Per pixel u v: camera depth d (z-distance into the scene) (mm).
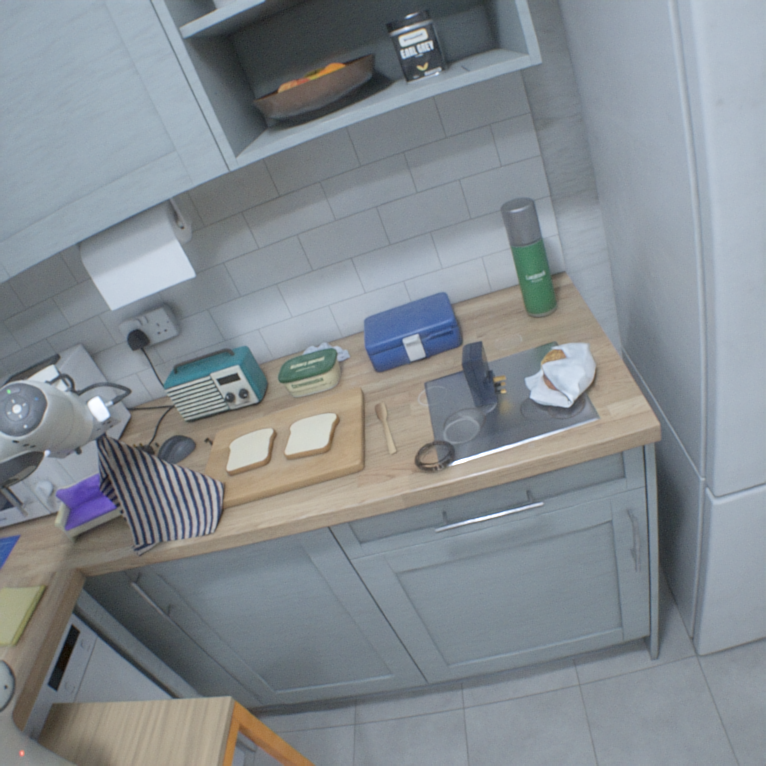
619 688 1406
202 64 866
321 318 1463
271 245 1344
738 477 955
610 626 1326
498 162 1225
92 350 1513
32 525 1315
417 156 1220
